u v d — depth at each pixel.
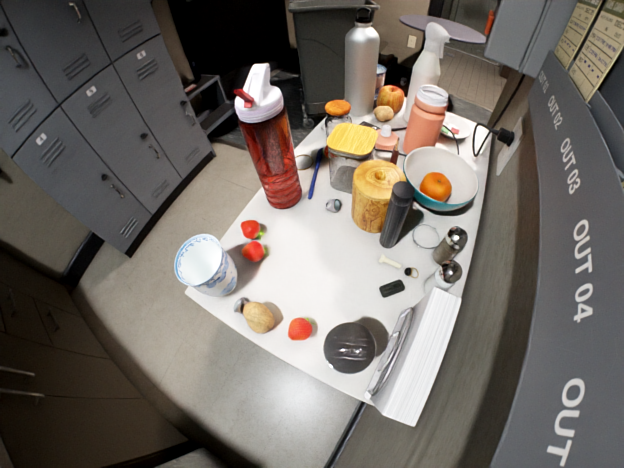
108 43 0.546
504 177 0.413
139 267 1.197
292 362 0.343
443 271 0.326
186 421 0.848
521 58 0.295
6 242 0.566
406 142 0.521
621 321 0.065
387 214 0.359
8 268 0.523
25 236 0.688
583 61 0.139
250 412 0.900
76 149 0.655
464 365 0.276
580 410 0.066
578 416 0.065
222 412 0.889
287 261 0.419
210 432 0.838
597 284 0.089
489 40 0.301
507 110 0.522
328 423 0.894
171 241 1.280
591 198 0.112
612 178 0.093
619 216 0.084
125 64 0.680
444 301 0.260
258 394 0.940
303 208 0.470
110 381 0.689
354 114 0.611
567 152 0.154
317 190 0.490
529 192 0.282
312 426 0.886
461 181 0.467
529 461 0.075
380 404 0.232
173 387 0.917
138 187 1.076
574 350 0.089
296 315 0.377
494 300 0.279
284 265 0.415
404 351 0.257
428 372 0.225
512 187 0.355
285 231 0.446
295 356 0.348
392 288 0.387
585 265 0.104
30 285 0.638
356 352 0.285
